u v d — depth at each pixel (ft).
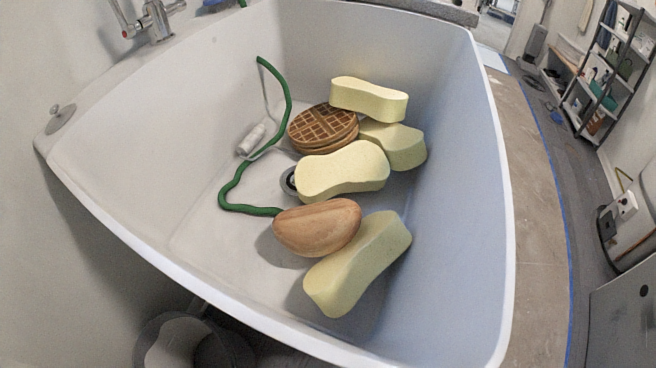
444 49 1.487
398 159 1.562
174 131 1.332
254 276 1.388
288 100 1.999
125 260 1.604
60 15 0.613
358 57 1.820
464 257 0.600
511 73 7.187
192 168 1.566
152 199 1.301
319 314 1.257
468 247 0.599
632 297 1.354
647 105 2.210
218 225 1.593
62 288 1.031
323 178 1.551
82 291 1.205
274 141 1.967
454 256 0.667
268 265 1.431
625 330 1.217
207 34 1.296
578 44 5.476
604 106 3.847
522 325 2.515
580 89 5.169
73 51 0.802
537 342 2.299
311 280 1.184
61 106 0.860
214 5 1.409
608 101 3.634
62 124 0.736
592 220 3.321
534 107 5.846
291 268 1.420
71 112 0.774
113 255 1.478
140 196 1.211
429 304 0.694
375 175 1.537
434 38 1.462
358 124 1.835
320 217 1.223
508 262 0.400
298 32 1.839
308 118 1.990
